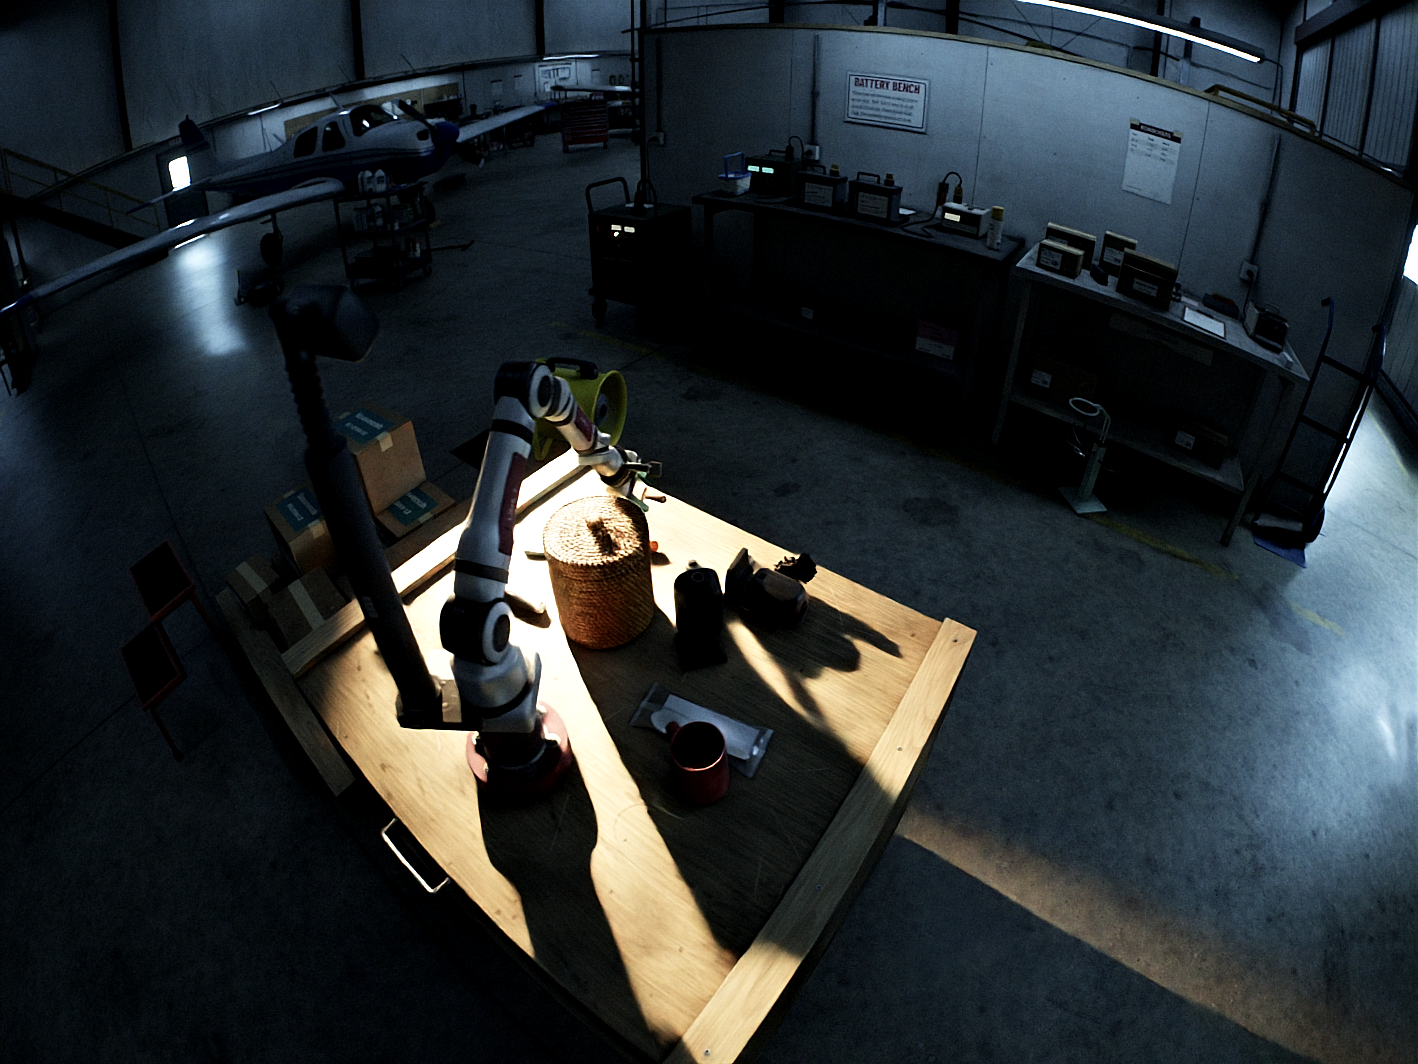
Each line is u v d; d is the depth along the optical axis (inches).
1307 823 54.39
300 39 415.36
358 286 215.35
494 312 181.24
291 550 76.34
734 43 137.15
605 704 41.40
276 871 53.40
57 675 66.83
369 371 151.93
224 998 40.32
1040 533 102.58
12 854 41.23
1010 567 95.91
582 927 29.52
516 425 31.16
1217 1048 37.15
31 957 32.55
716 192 139.88
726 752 35.02
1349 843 50.08
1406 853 45.36
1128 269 93.56
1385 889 42.99
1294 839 53.26
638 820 34.88
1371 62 175.43
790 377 145.51
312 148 279.38
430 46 534.59
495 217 292.94
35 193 259.02
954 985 48.93
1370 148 194.97
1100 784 64.97
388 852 58.04
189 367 166.39
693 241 175.04
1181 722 70.45
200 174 318.21
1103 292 95.47
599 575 40.85
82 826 49.27
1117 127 98.34
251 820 57.55
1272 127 77.41
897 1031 45.93
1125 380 122.14
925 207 132.55
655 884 31.77
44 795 50.20
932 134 122.89
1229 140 84.69
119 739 61.31
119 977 36.91
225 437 127.50
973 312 137.91
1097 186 107.01
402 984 46.93
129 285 306.55
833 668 44.06
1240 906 48.82
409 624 28.81
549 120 698.96
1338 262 79.50
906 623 47.33
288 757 65.34
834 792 36.44
